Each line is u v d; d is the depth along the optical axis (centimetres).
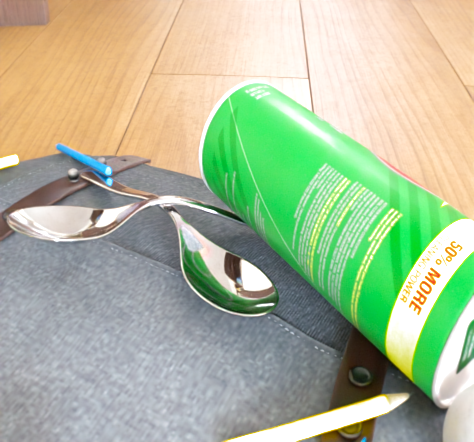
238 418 25.4
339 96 66.2
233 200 32.8
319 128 30.4
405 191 26.3
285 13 90.1
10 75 71.6
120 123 60.9
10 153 56.2
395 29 85.2
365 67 73.2
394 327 24.4
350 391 26.2
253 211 31.3
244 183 31.4
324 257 27.3
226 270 32.7
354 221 26.2
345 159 28.3
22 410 25.5
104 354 28.0
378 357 27.9
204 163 34.3
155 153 56.0
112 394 26.3
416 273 23.8
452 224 24.5
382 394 26.5
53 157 48.2
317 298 32.2
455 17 91.2
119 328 29.3
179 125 60.5
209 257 33.0
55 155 48.8
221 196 34.3
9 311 30.3
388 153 56.2
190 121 61.2
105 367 27.5
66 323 29.6
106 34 82.8
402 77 70.9
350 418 24.3
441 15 91.7
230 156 32.2
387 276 24.6
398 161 55.0
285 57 75.4
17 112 63.3
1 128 60.4
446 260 23.3
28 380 26.8
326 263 27.2
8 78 70.9
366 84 69.0
